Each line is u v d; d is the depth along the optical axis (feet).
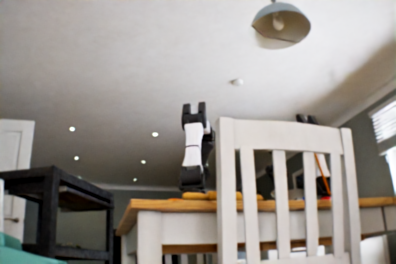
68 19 8.566
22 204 10.339
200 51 10.239
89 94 12.364
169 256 5.760
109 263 6.655
